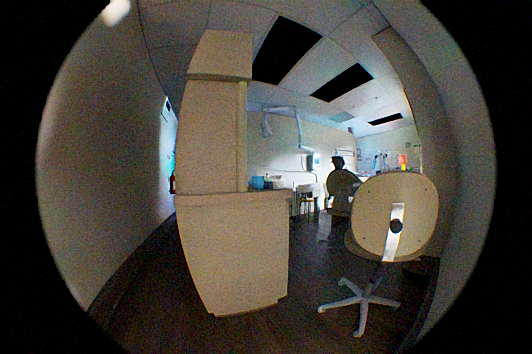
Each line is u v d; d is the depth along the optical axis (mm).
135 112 901
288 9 547
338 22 583
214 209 502
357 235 366
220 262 488
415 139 2421
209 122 537
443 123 297
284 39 958
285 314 504
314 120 3354
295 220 2491
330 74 1494
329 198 1849
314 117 3157
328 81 1668
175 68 1143
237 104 583
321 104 2460
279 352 197
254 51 1145
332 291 643
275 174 2445
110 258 350
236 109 585
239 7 511
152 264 816
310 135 2840
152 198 1462
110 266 307
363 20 428
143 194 1205
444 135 311
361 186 391
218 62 503
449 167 292
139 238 905
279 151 2505
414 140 2465
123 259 507
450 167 283
